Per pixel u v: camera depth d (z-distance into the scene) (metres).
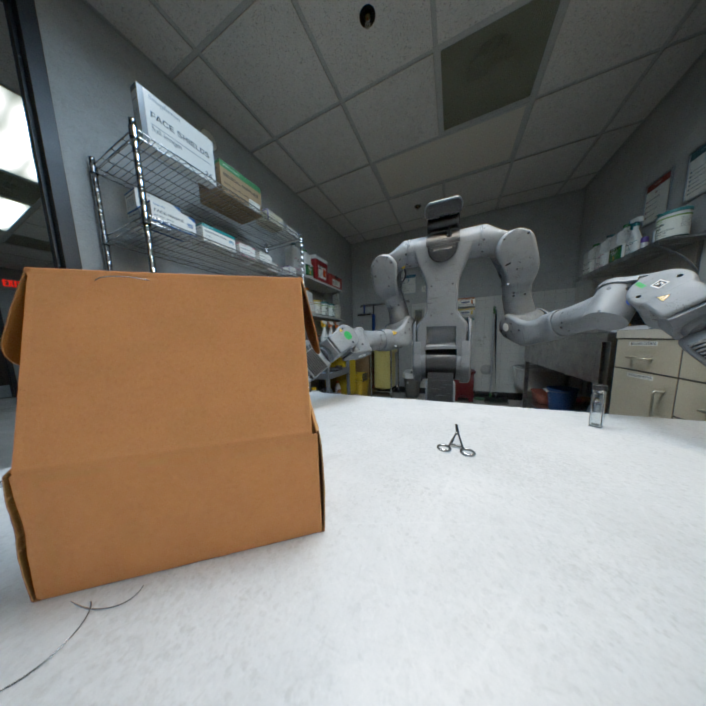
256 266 1.619
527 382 2.494
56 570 0.180
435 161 2.081
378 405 0.683
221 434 0.201
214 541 0.209
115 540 0.188
